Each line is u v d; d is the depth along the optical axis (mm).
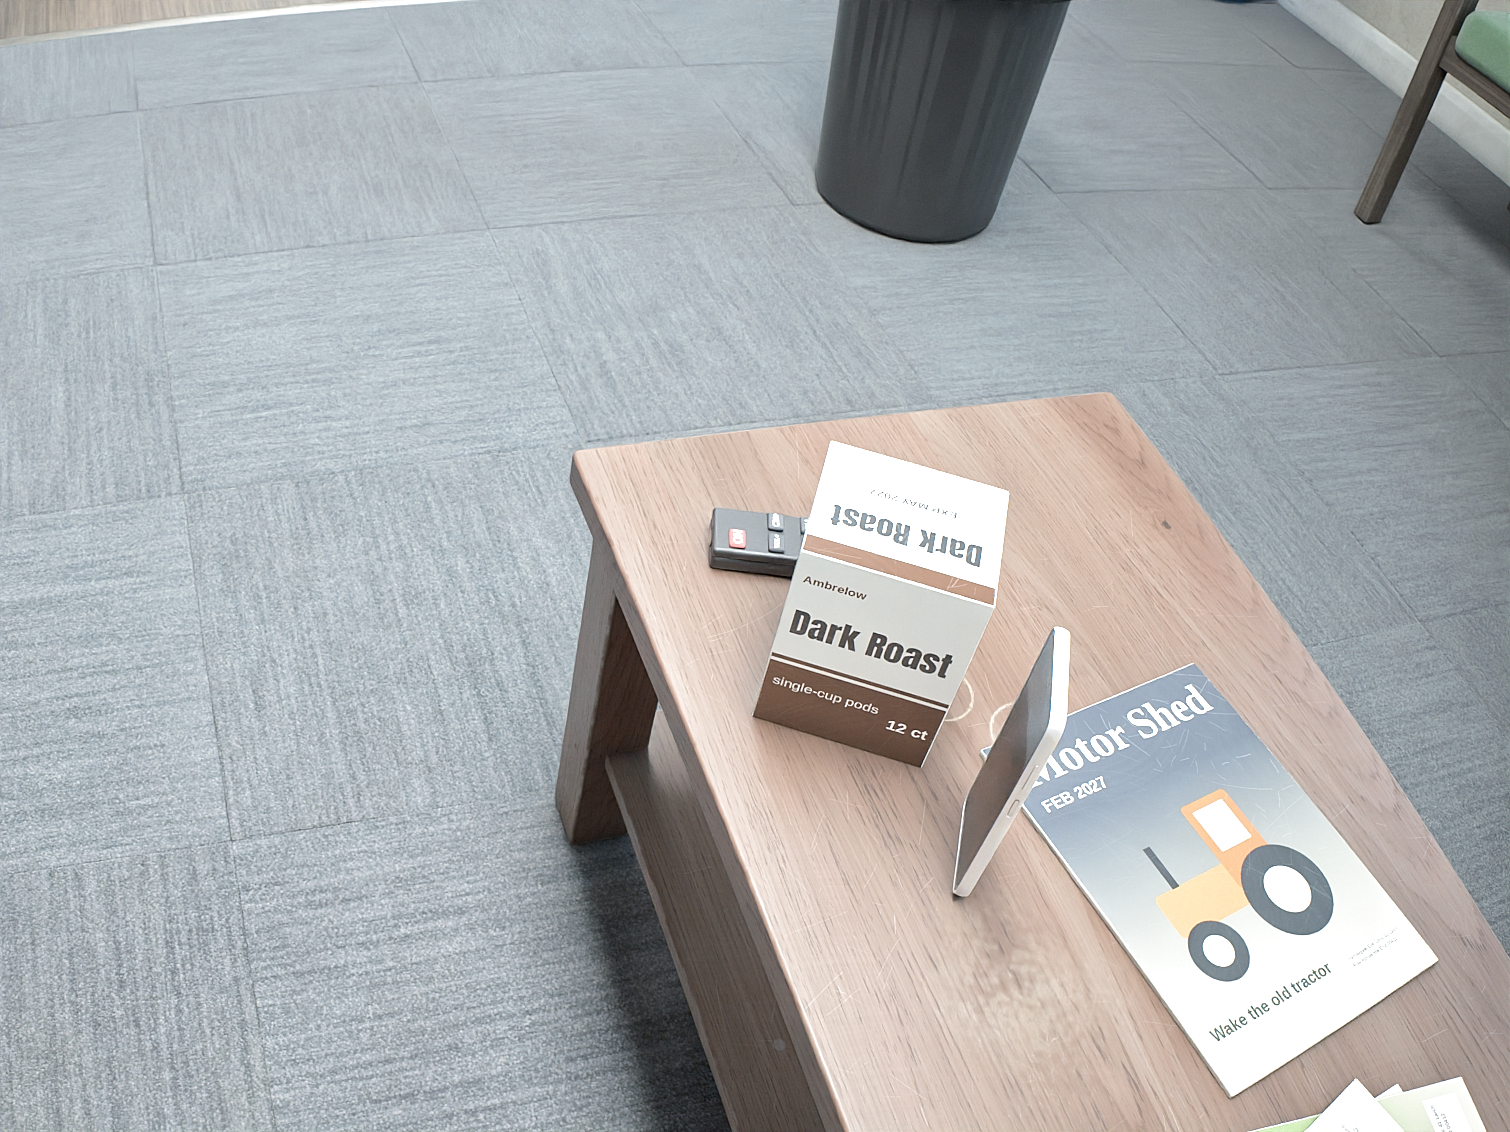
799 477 1050
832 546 785
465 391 1798
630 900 1299
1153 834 827
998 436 1090
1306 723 892
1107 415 1114
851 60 1936
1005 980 766
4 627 1518
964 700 906
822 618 813
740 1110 1014
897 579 770
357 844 1338
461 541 1614
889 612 789
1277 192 2264
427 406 1777
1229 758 867
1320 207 2241
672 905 1135
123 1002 1222
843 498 813
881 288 1982
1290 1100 707
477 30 2535
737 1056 1044
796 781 861
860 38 1896
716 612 956
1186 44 2688
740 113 2334
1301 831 826
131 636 1512
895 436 1086
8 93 2367
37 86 2383
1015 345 1899
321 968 1249
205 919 1281
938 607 772
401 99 2338
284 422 1753
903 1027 748
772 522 982
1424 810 1359
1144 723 887
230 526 1627
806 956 779
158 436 1734
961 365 1862
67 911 1283
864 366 1853
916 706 832
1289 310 2003
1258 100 2527
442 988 1237
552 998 1231
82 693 1458
